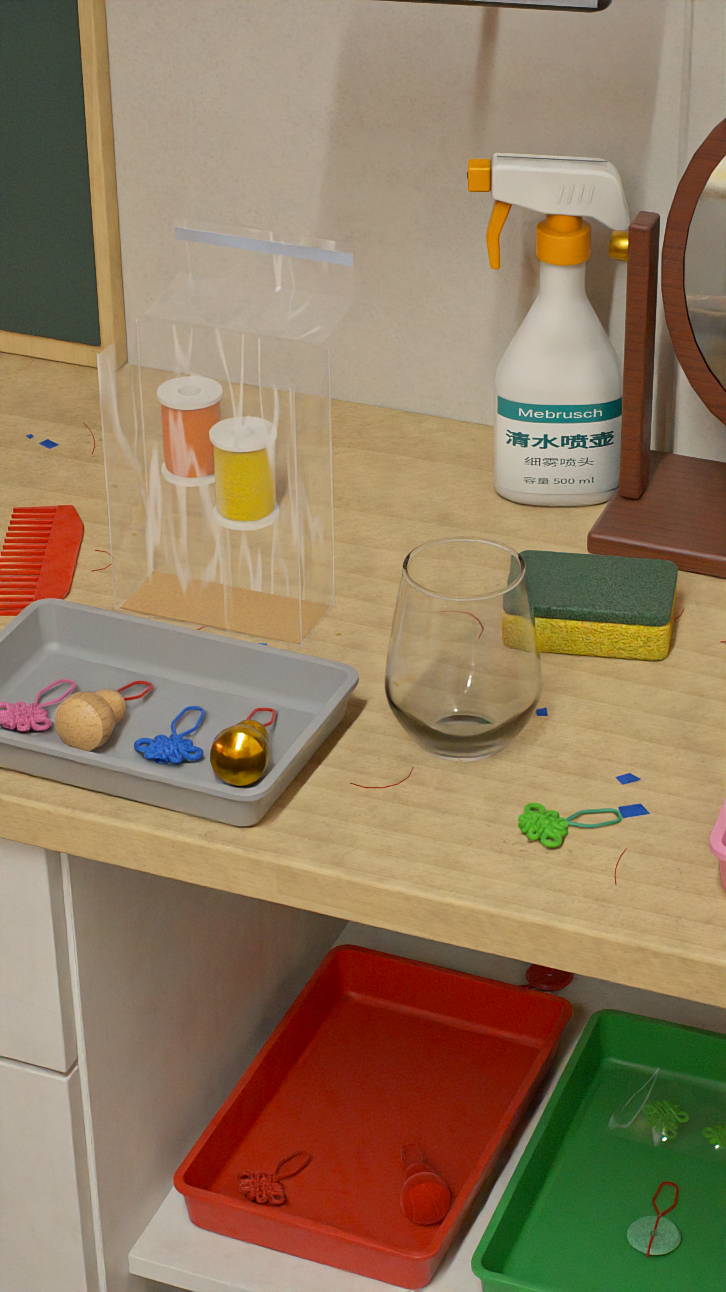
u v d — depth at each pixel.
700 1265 1.731
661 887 1.428
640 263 1.654
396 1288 1.721
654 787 1.503
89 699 1.521
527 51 1.720
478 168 1.664
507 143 1.757
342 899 1.449
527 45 1.718
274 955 1.900
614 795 1.498
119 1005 1.661
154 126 1.848
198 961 1.769
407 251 1.823
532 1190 1.772
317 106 1.794
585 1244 1.748
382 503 1.774
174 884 1.707
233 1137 1.816
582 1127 1.841
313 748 1.522
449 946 2.009
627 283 1.665
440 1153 1.822
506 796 1.498
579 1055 1.844
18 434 1.861
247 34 1.787
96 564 1.714
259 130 1.819
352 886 1.442
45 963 1.576
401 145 1.786
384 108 1.777
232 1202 1.731
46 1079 1.625
